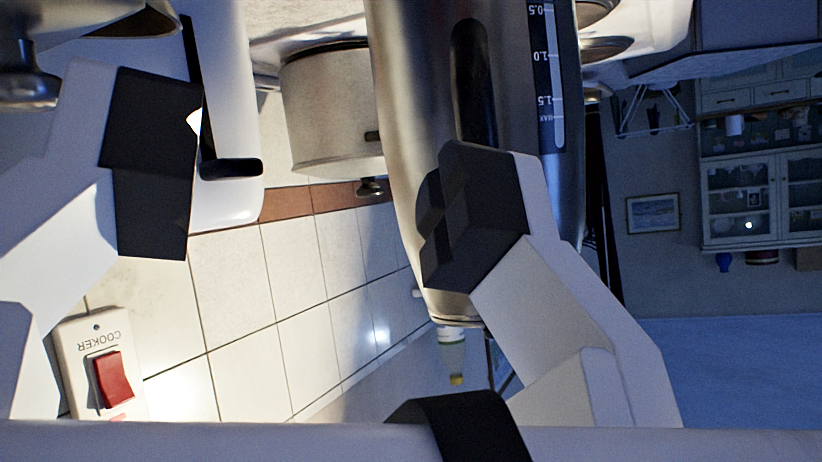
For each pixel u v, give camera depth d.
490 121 0.329
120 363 0.636
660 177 5.324
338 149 0.725
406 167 0.418
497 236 0.083
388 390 1.276
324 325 1.043
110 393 0.620
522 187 0.087
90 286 0.074
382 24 0.405
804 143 4.857
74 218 0.061
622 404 0.073
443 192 0.090
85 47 0.285
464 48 0.330
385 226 1.286
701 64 1.702
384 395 1.258
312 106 0.724
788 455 0.070
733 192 5.113
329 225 1.076
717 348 4.591
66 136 0.063
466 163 0.085
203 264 0.783
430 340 1.508
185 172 0.066
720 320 5.322
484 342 1.926
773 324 5.005
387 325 1.270
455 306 0.435
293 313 0.961
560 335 0.084
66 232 0.062
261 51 0.698
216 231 0.815
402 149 0.416
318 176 0.793
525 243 0.083
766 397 3.599
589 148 3.536
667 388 0.077
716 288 5.347
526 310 0.087
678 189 5.292
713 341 4.770
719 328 5.091
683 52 1.579
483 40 0.341
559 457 0.057
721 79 4.596
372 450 0.051
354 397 1.142
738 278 5.266
